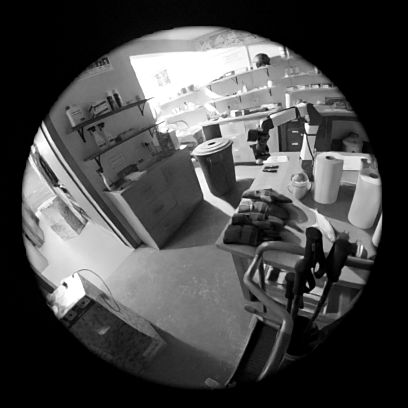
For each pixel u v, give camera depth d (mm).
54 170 1908
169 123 3788
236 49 2145
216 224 2010
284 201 792
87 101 1390
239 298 1248
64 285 753
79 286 731
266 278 1115
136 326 916
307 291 377
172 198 1971
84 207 2217
